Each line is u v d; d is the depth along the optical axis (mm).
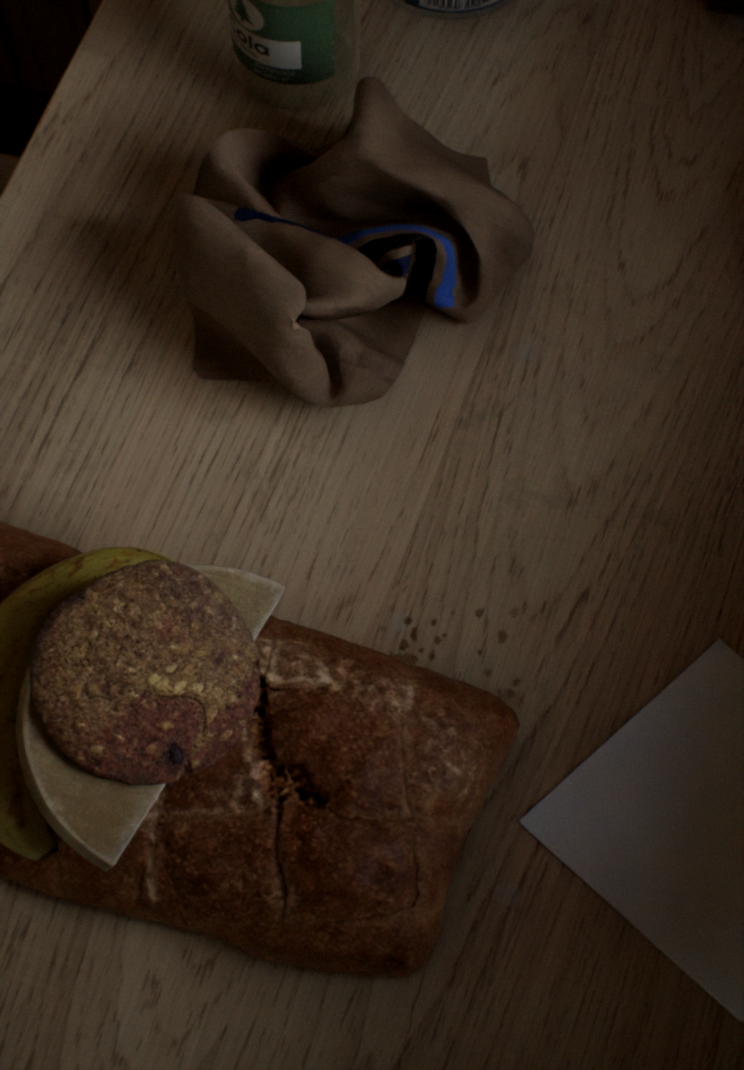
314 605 794
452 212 803
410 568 801
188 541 806
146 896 719
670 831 755
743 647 788
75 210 871
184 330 846
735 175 881
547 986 732
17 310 850
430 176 805
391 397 833
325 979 733
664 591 798
